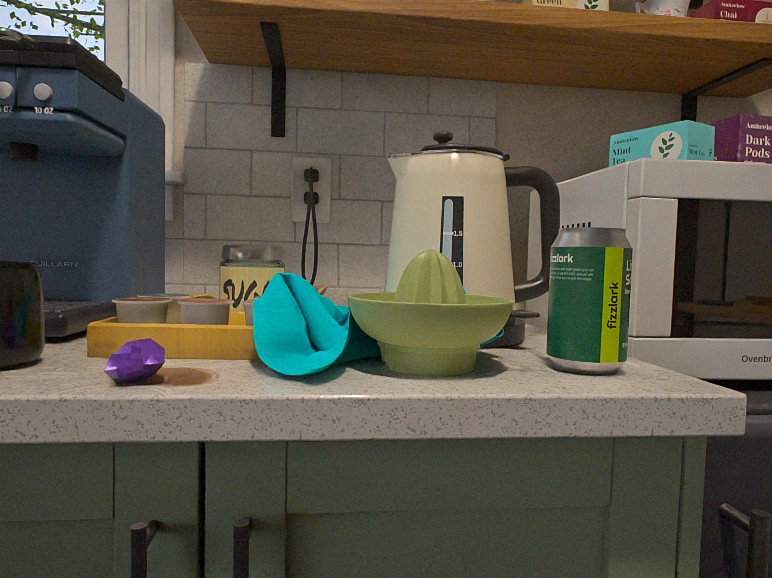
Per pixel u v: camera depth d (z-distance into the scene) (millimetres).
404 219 624
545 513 428
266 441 369
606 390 406
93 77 574
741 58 870
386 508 405
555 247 472
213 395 364
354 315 456
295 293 531
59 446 377
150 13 938
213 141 961
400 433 377
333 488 400
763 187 622
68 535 389
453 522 420
